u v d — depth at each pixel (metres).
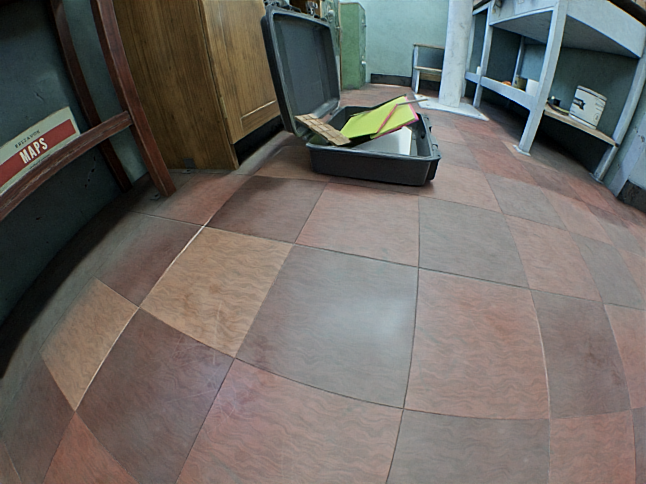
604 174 0.584
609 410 0.131
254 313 0.332
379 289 0.349
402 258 0.389
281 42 0.444
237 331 0.311
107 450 0.167
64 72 0.330
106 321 0.316
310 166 0.647
